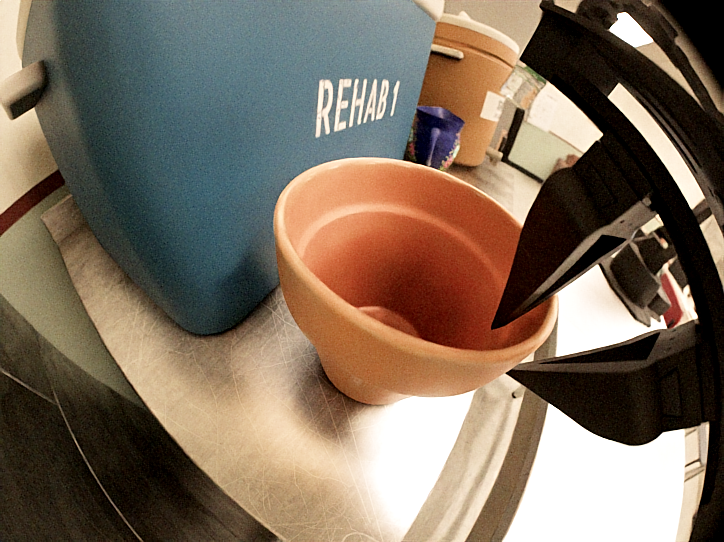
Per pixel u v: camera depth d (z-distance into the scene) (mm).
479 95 345
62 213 276
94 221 182
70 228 302
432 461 161
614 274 301
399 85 214
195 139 94
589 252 58
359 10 101
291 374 199
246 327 222
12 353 190
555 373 61
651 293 222
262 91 104
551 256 54
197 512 362
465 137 431
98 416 348
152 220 112
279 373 199
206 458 157
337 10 91
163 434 654
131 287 243
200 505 404
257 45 81
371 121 216
